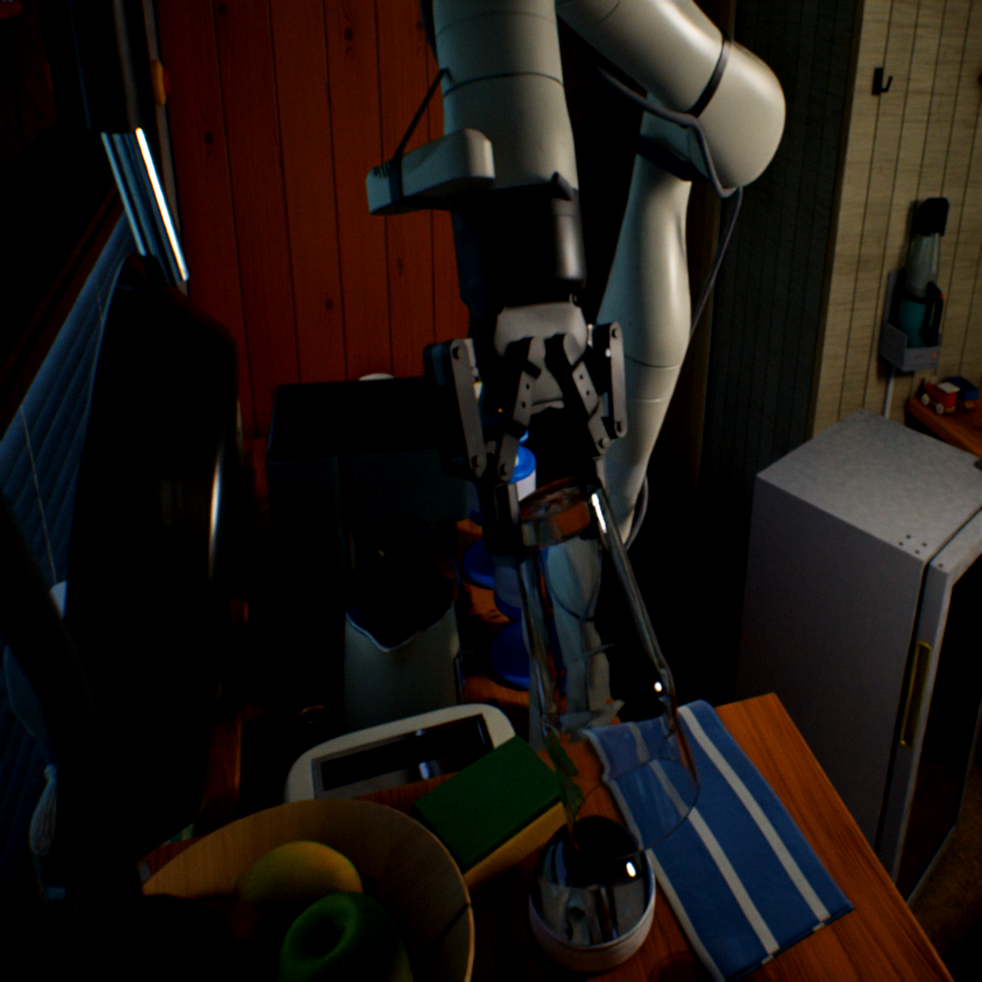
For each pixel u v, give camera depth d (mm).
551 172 490
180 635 290
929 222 2386
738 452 3074
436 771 844
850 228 2420
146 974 210
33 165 975
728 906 624
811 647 1928
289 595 1124
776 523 1917
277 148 1641
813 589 1890
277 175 1655
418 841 594
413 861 591
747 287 2928
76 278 949
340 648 1172
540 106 488
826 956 602
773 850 666
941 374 2719
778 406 2782
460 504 1162
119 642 275
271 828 596
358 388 1209
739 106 714
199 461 301
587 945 570
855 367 2582
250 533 1247
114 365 288
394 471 1117
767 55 2693
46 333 829
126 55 292
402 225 1771
